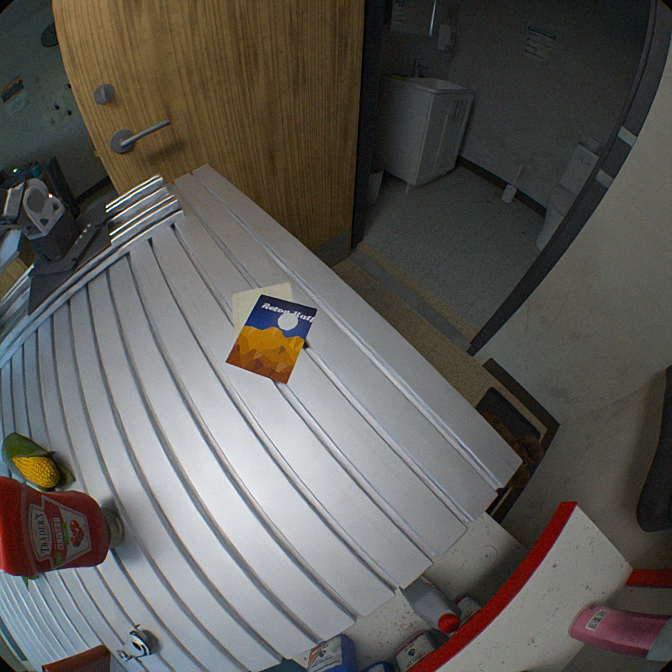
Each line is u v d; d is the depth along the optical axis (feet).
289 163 2.763
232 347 1.006
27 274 1.081
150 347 0.998
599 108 2.950
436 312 4.548
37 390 0.859
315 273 1.179
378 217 5.743
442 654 0.567
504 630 0.569
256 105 1.971
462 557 1.616
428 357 4.167
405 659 1.018
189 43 1.118
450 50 4.172
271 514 0.734
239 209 1.413
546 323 2.699
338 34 1.709
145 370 0.949
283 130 2.377
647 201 1.080
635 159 0.974
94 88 0.908
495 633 0.570
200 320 1.062
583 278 2.022
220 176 1.617
